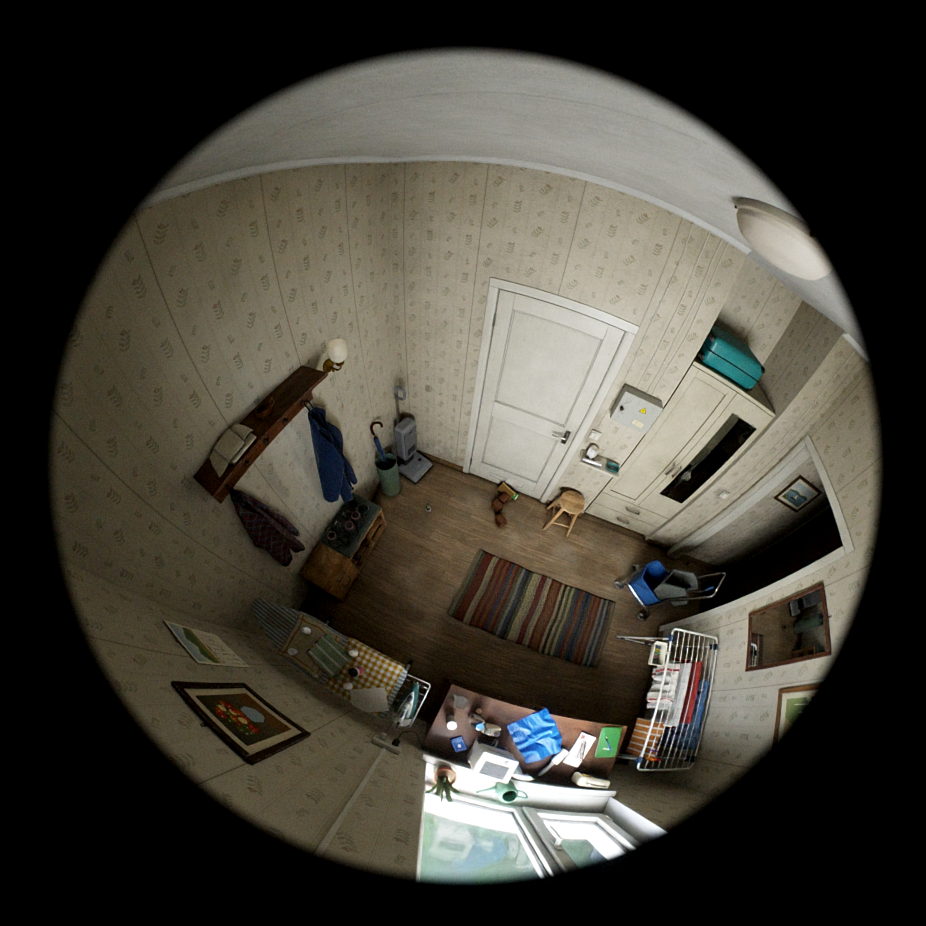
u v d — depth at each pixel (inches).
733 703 37.27
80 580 14.04
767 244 10.28
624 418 72.76
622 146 12.65
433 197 49.93
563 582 102.51
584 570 105.68
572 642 88.53
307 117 9.46
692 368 57.23
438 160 41.67
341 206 41.53
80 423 14.62
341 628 85.68
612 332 60.91
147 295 18.36
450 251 60.46
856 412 26.92
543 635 90.06
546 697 76.58
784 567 65.45
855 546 22.72
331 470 72.71
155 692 13.01
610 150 15.06
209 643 34.59
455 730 46.63
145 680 13.13
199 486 38.92
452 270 64.49
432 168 43.75
